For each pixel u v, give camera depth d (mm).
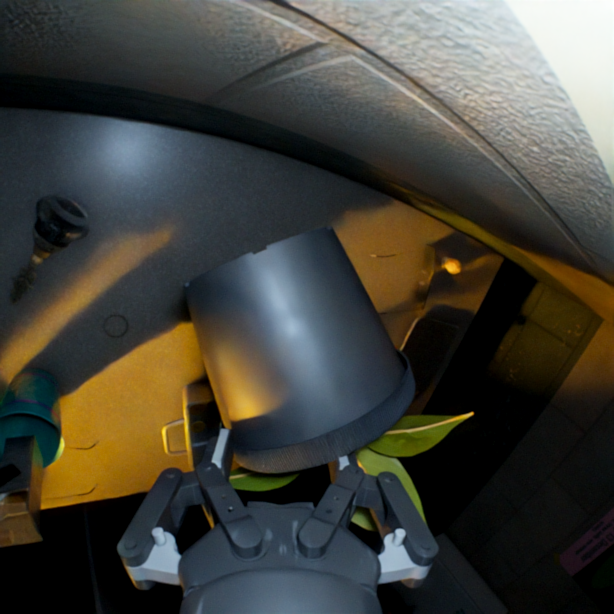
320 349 176
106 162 247
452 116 83
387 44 52
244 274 159
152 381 449
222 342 178
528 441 1118
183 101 153
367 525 234
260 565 122
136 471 536
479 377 1260
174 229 335
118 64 87
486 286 712
